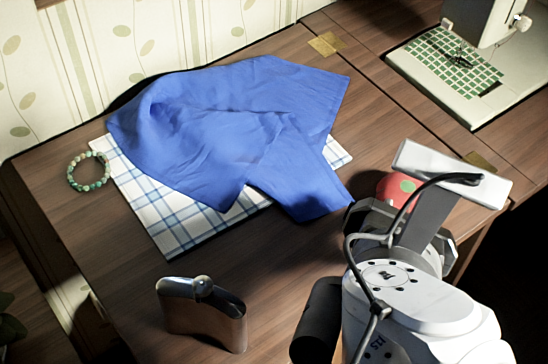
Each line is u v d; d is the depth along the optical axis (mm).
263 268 731
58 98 818
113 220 768
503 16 806
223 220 766
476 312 415
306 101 892
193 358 664
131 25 811
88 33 777
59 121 846
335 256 743
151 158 812
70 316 1202
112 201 785
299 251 746
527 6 1036
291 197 780
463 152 845
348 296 454
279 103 886
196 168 812
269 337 680
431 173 485
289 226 767
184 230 756
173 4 831
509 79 929
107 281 717
